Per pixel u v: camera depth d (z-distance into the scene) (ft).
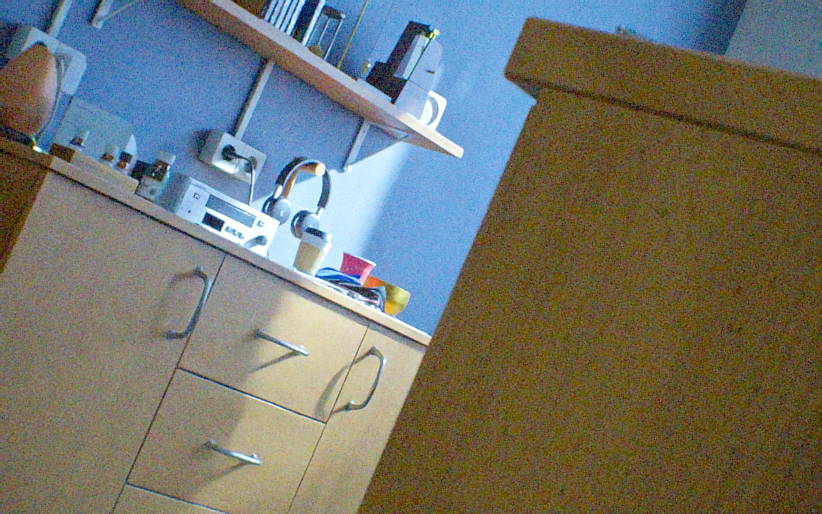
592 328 1.843
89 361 10.109
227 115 12.213
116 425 10.394
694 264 1.796
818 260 1.716
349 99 12.602
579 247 1.885
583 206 1.899
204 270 10.587
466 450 1.887
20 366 9.750
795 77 1.796
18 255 9.539
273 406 11.355
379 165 13.507
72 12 11.021
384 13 13.102
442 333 1.955
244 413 11.173
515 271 1.924
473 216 14.523
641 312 1.814
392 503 1.921
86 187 9.762
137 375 10.412
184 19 11.702
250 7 11.520
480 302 1.938
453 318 1.953
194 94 11.940
